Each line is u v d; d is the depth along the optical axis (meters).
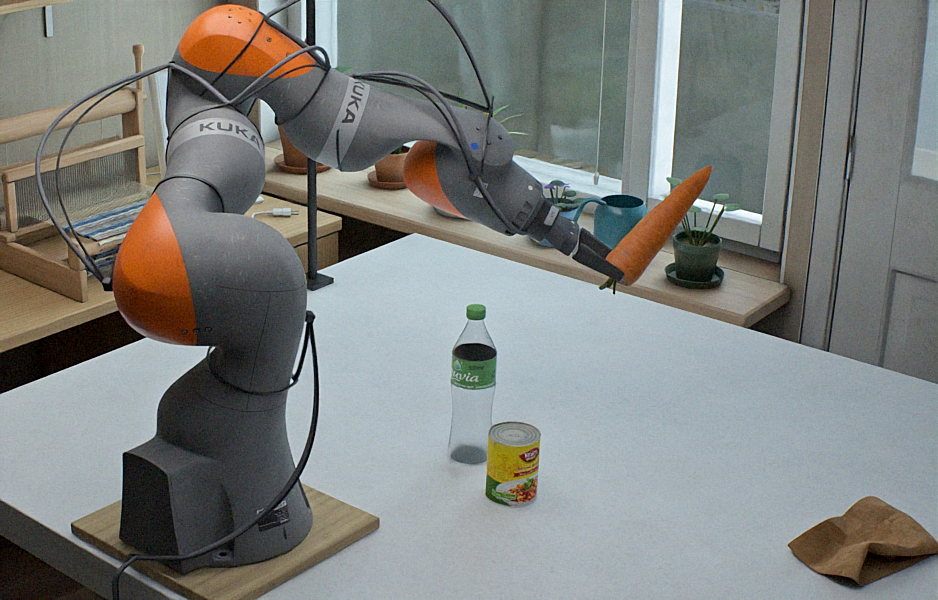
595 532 1.999
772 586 1.851
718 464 2.173
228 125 1.999
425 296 2.831
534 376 2.484
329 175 3.609
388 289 2.867
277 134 3.911
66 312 2.856
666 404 2.372
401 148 3.516
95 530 1.985
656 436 2.266
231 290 1.806
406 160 2.227
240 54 2.088
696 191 2.231
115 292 1.853
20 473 2.174
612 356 2.556
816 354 2.544
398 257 3.034
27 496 2.108
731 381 2.448
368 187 3.516
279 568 1.895
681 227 3.161
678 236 2.932
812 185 2.804
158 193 1.919
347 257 3.761
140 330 1.853
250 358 1.855
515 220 2.184
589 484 2.128
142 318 1.829
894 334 2.783
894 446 2.204
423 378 2.483
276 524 1.919
